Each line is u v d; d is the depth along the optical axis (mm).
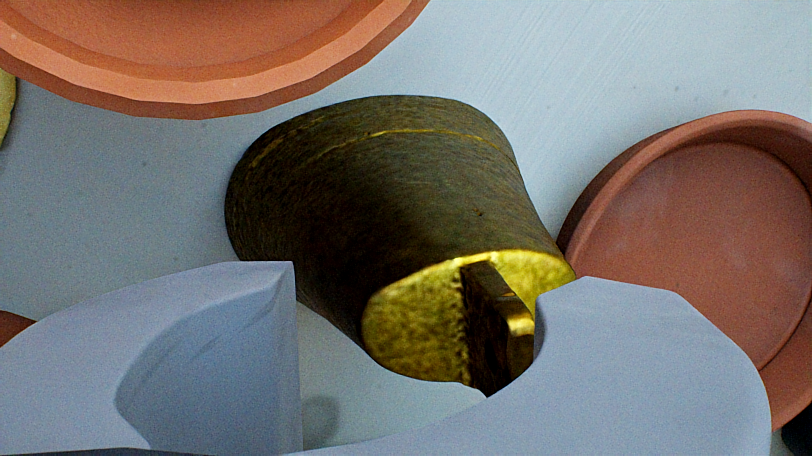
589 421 88
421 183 232
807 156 317
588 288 139
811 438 352
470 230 211
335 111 279
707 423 88
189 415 118
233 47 194
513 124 304
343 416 320
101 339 106
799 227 337
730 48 317
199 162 281
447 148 254
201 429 121
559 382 95
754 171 325
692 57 314
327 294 224
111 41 187
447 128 268
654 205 318
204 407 122
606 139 315
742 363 104
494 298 187
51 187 272
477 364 205
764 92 325
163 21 203
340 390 317
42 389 94
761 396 96
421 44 288
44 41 169
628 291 140
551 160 312
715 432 86
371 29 179
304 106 284
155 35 193
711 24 312
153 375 107
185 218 285
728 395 94
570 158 313
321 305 231
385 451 83
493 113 301
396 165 243
